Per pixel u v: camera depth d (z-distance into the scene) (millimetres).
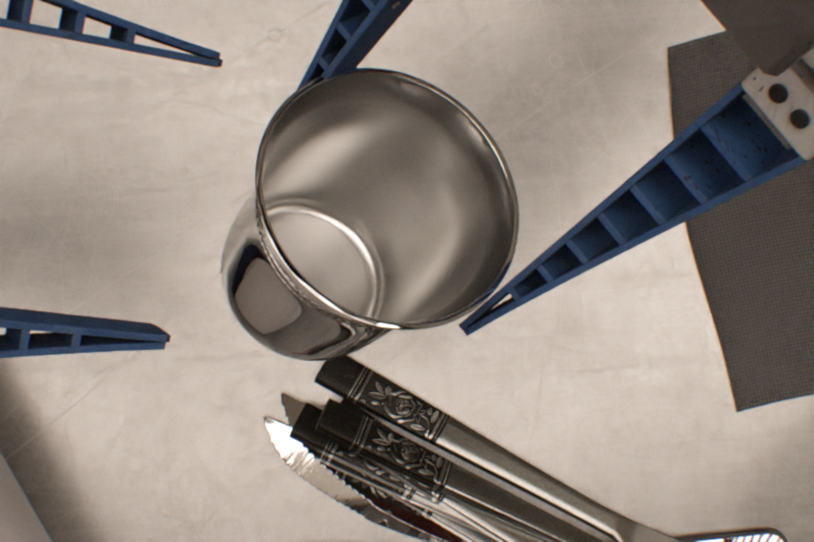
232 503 574
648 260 577
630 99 580
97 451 574
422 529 554
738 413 575
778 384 574
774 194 578
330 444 554
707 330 576
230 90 580
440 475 543
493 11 581
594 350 576
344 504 570
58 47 580
